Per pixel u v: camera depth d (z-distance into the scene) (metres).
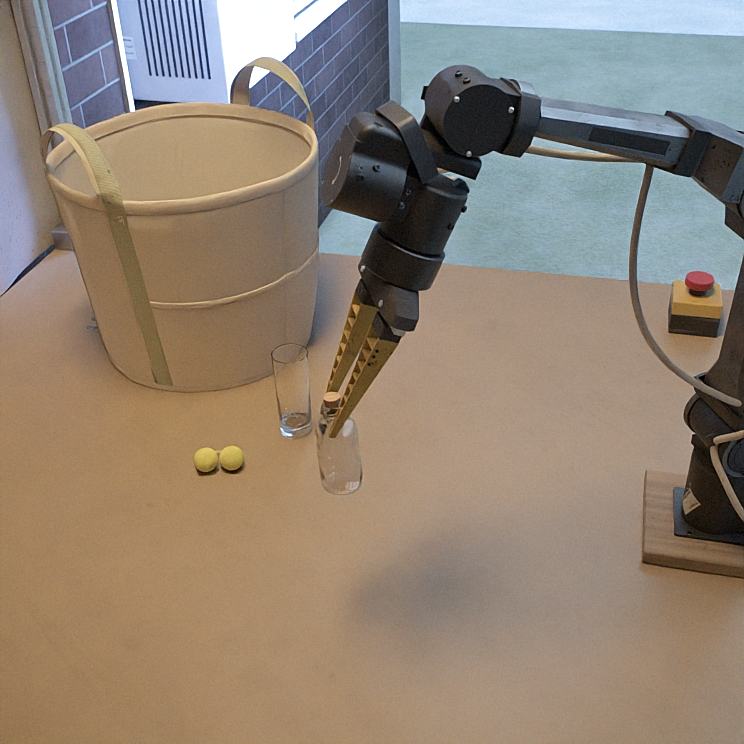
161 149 1.448
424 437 1.229
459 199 0.751
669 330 1.415
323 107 3.326
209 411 1.287
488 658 0.939
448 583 1.021
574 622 0.973
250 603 1.005
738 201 0.796
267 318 1.291
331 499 1.136
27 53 1.544
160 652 0.955
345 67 3.515
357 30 3.603
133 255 1.191
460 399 1.295
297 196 1.237
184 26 2.097
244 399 1.308
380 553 1.060
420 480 1.160
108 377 1.361
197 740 0.872
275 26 2.375
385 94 4.118
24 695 0.917
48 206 1.685
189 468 1.190
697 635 0.955
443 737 0.868
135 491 1.157
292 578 1.033
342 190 0.719
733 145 0.772
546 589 1.011
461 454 1.199
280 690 0.914
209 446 1.225
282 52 2.443
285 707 0.898
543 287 1.541
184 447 1.225
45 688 0.923
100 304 1.296
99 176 1.133
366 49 3.752
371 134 0.711
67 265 1.647
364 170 0.718
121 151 1.415
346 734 0.873
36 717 0.897
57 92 1.585
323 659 0.943
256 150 1.447
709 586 1.008
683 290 1.413
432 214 0.749
